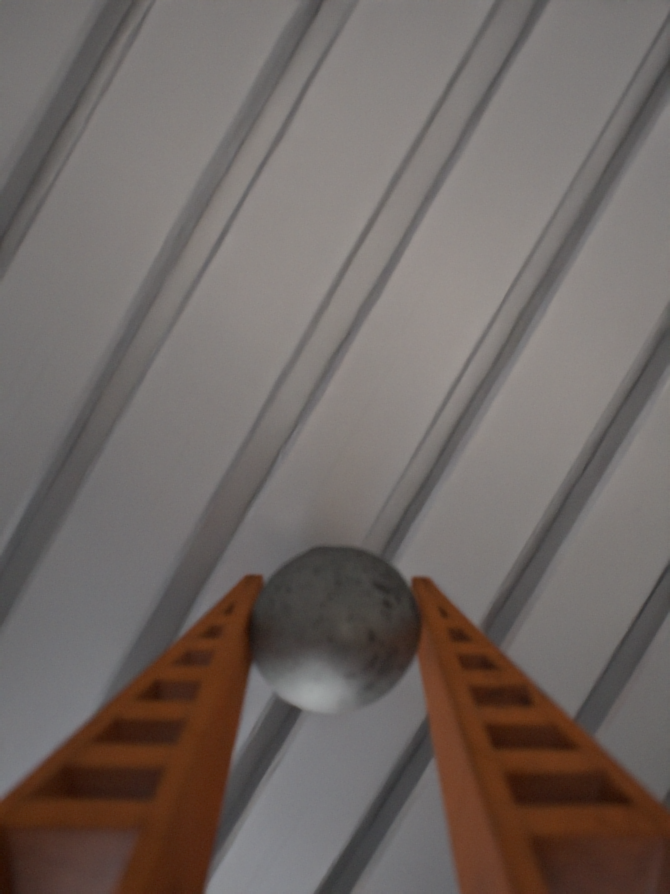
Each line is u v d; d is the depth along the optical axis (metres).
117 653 0.142
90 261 0.132
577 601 0.154
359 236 0.138
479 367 0.156
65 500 0.149
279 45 0.132
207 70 0.130
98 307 0.133
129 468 0.138
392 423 0.143
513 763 0.069
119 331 0.135
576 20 0.138
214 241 0.146
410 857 0.157
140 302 0.136
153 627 0.155
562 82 0.139
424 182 0.150
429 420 0.144
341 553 0.106
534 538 0.163
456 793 0.077
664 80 0.148
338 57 0.133
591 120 0.141
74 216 0.131
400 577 0.108
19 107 0.127
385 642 0.101
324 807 0.152
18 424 0.134
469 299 0.142
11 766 0.143
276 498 0.142
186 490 0.140
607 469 0.152
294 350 0.139
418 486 0.158
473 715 0.078
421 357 0.142
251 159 0.145
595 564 0.153
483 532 0.149
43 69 0.127
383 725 0.152
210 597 0.143
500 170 0.140
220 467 0.140
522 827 0.059
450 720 0.082
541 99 0.139
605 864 0.060
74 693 0.142
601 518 0.152
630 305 0.147
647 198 0.144
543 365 0.146
